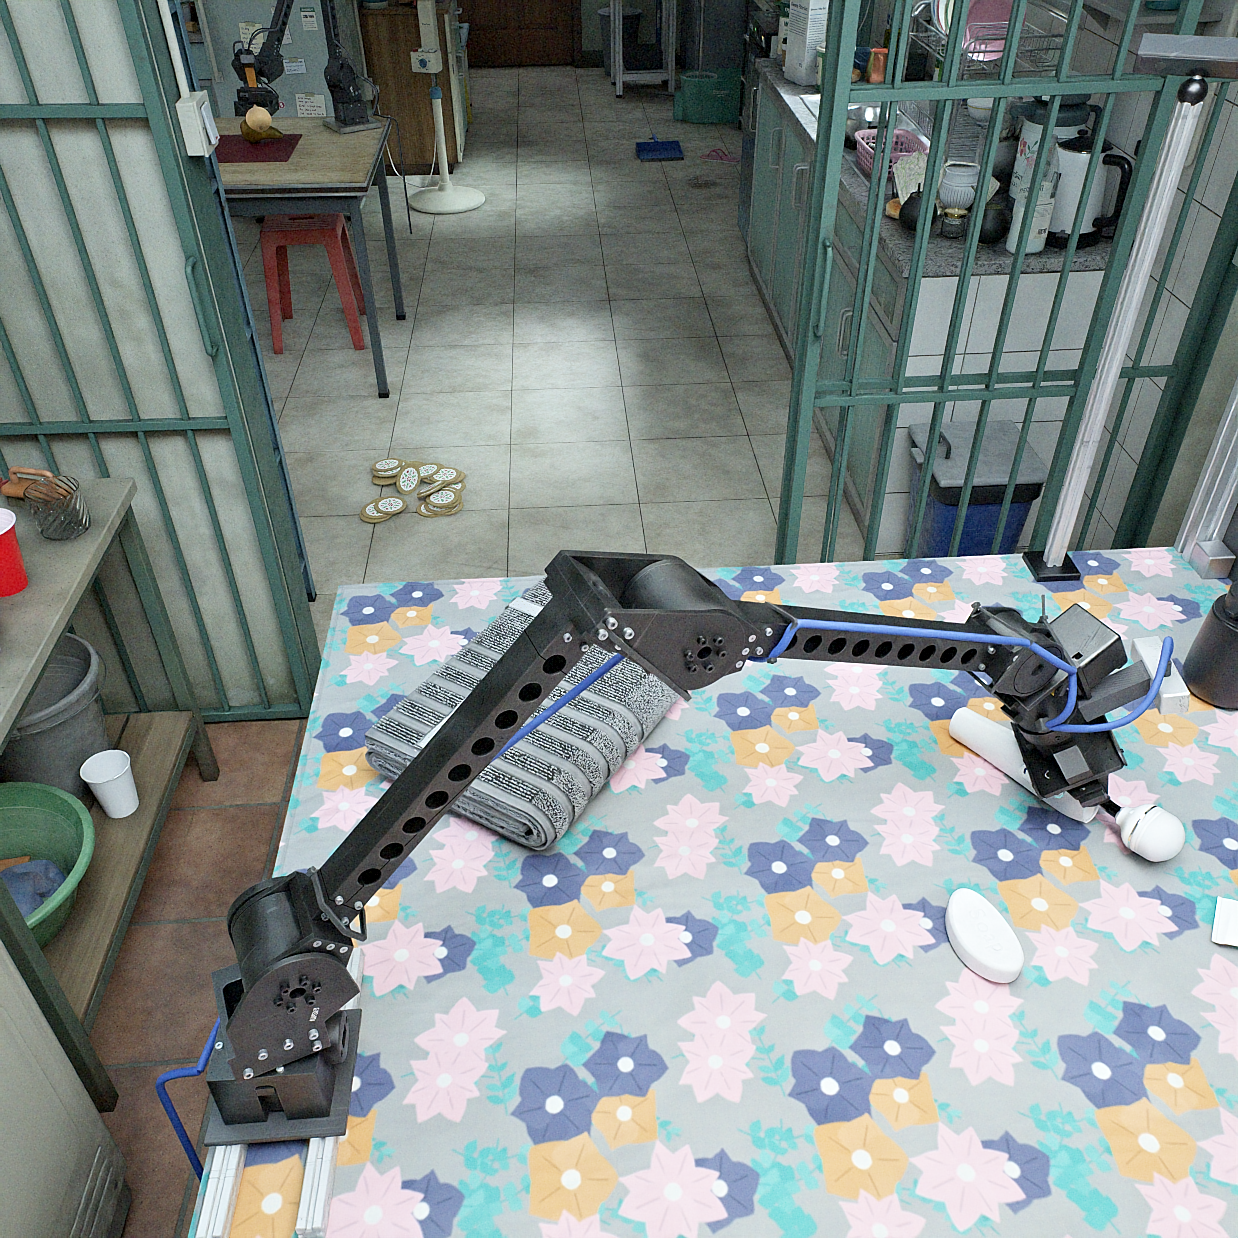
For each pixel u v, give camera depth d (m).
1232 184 2.343
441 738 0.805
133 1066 1.954
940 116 1.976
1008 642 0.963
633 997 1.018
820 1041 0.983
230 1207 0.865
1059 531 1.491
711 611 0.788
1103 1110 0.934
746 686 1.355
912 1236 0.857
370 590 1.516
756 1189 0.884
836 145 1.896
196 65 5.030
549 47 7.946
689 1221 0.866
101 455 2.178
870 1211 0.871
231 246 2.436
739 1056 0.972
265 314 4.545
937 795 1.212
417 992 1.025
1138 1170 0.896
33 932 1.814
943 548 2.774
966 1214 0.869
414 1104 0.941
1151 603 1.480
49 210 1.926
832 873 1.128
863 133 3.254
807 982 1.030
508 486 3.474
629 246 5.143
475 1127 0.925
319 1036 0.865
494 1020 1.001
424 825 0.819
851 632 0.903
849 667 1.381
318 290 4.744
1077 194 2.644
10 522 1.747
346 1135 0.921
